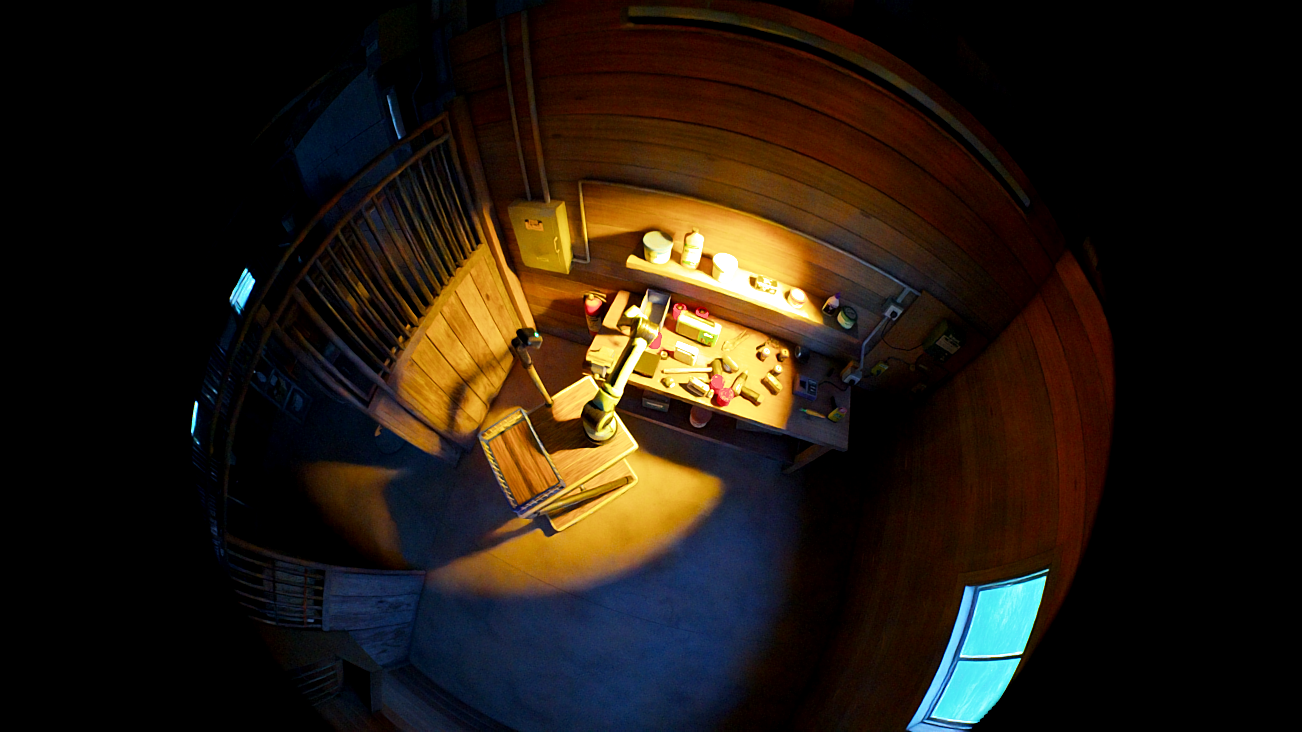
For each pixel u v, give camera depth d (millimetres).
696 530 2280
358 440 2373
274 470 1883
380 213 947
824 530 2259
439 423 1965
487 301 2163
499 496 2314
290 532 1584
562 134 1198
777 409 1789
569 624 1887
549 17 563
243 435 1366
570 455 1537
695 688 1641
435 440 2032
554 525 2122
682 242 1646
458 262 1715
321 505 1933
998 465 871
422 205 1201
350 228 830
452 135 1108
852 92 602
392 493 2192
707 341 1908
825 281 1495
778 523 2302
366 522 2001
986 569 646
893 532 1722
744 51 636
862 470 2496
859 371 1755
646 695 1605
